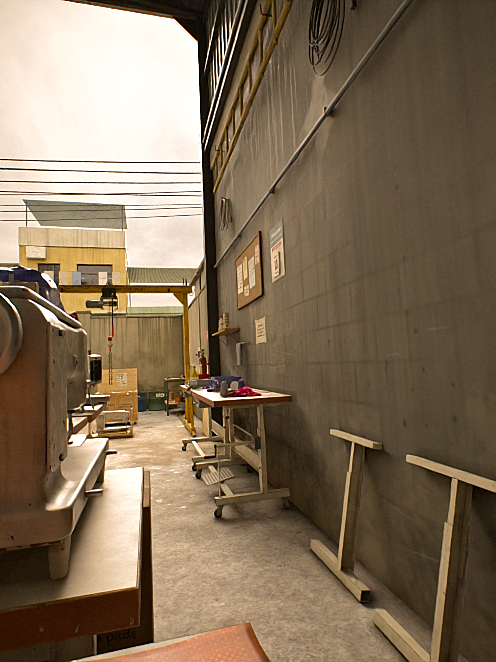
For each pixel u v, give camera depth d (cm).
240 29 364.0
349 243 203.5
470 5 126.9
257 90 351.9
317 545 210.7
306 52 249.3
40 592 43.2
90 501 72.5
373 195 181.7
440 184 141.2
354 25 194.1
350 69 198.7
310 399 255.4
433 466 140.8
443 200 140.0
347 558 188.4
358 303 196.3
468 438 131.6
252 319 384.7
